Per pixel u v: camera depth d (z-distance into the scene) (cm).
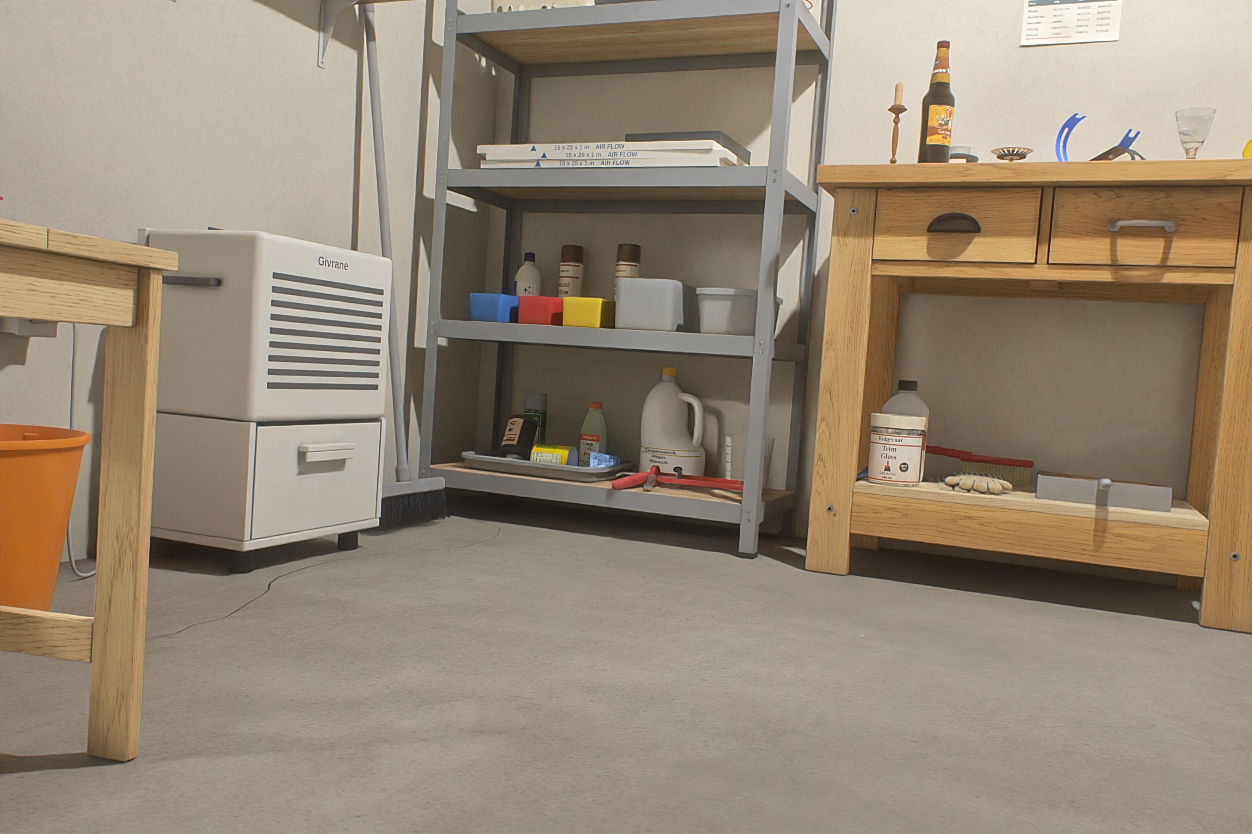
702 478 257.7
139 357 99.0
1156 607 214.2
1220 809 109.0
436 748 109.9
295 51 227.3
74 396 167.6
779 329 274.4
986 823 100.9
